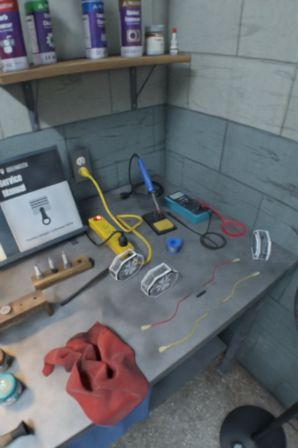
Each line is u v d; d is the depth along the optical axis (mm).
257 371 1283
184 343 588
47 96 804
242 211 984
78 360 511
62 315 653
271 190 845
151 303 676
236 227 920
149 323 631
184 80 959
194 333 607
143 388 500
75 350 549
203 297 687
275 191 834
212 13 744
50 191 816
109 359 532
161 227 899
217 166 1000
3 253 777
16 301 609
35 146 865
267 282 720
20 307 595
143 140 1123
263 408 1205
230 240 865
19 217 778
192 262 790
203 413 1208
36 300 611
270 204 869
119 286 723
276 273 745
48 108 826
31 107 789
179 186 1242
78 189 1055
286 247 879
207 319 635
